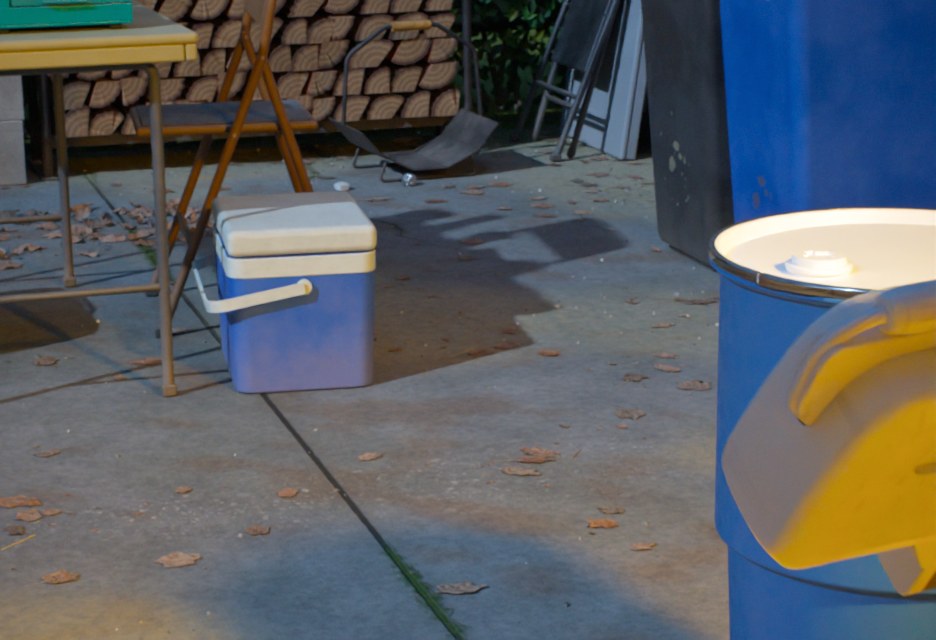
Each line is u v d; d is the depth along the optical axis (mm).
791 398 560
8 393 4632
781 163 5053
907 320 542
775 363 2388
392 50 7223
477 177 6908
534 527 3776
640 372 4707
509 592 3486
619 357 4826
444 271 5657
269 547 3702
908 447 563
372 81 7174
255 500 3937
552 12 7931
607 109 7249
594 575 3553
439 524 3798
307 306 4559
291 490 3977
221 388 4640
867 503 580
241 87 7173
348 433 4316
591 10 7244
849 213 2663
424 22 6908
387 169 7067
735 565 2535
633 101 7095
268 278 4531
